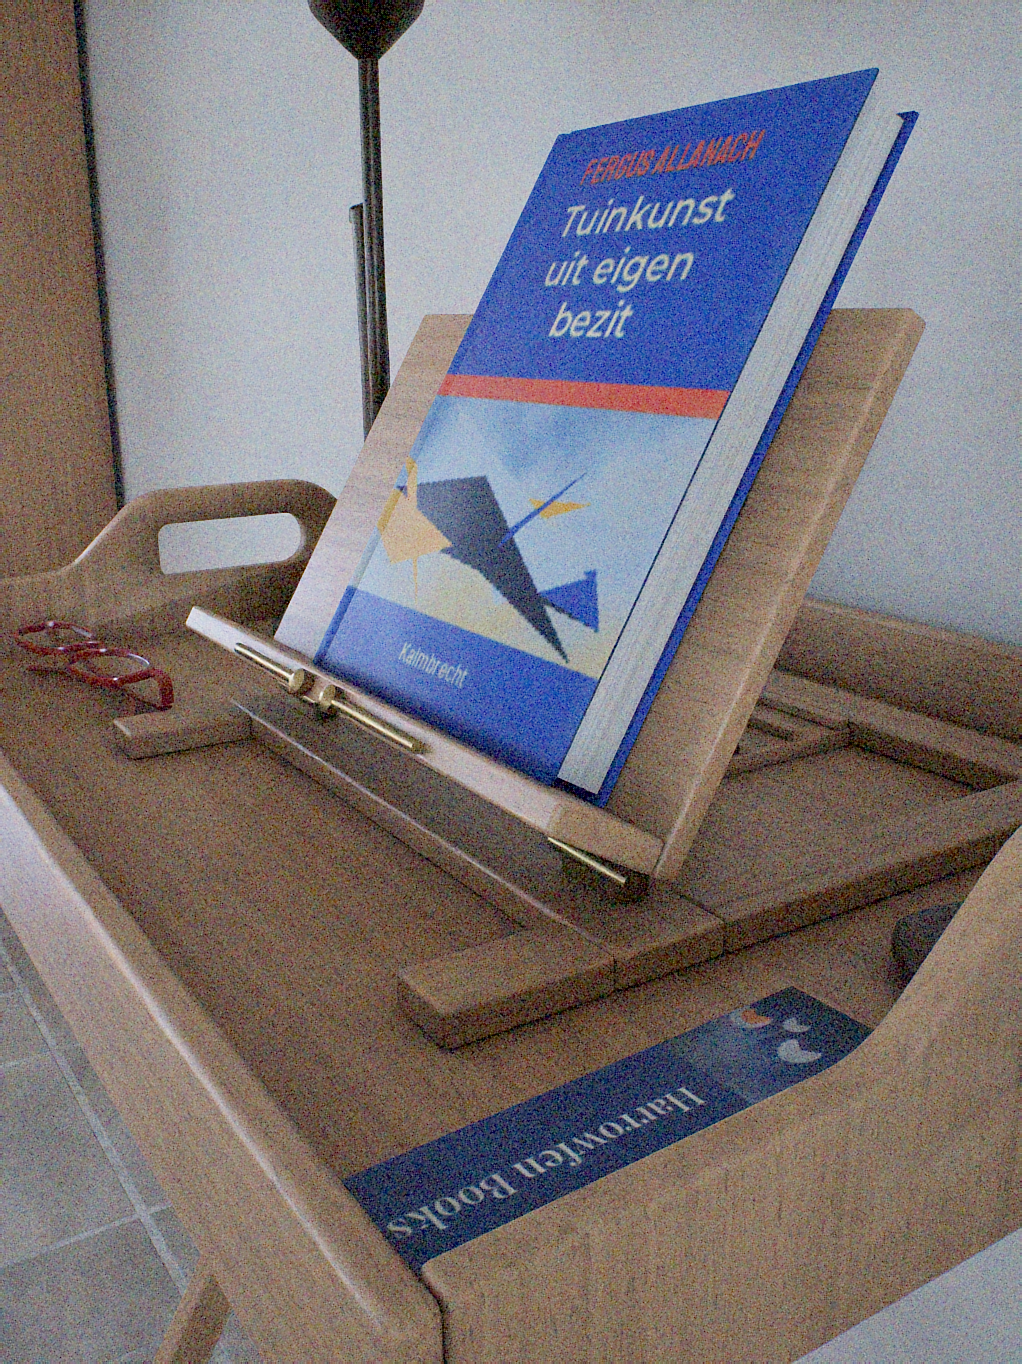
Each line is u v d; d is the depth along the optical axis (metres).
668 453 0.385
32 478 1.717
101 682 0.592
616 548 0.387
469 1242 0.203
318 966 0.374
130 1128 0.312
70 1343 1.036
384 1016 0.346
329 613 0.563
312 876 0.434
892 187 0.609
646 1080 0.315
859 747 0.557
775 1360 0.239
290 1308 0.222
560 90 0.815
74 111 1.641
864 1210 0.244
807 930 0.392
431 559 0.466
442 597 0.451
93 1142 1.294
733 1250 0.225
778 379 0.389
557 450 0.431
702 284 0.403
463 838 0.434
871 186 0.391
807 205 0.378
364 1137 0.295
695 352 0.393
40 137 1.627
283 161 1.183
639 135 0.465
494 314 0.498
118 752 0.561
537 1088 0.313
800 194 0.382
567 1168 0.283
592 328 0.442
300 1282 0.215
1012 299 0.564
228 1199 0.245
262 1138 0.230
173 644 0.748
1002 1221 0.273
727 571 0.383
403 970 0.347
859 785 0.512
